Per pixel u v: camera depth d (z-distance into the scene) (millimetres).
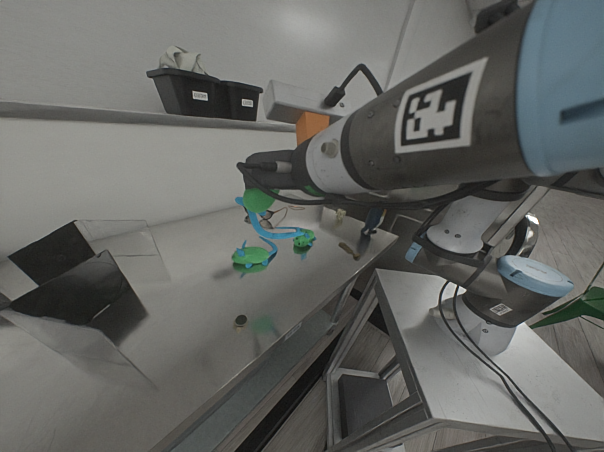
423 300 487
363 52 1402
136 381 282
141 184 582
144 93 732
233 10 793
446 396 311
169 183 633
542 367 366
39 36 537
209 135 646
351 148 110
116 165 523
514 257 347
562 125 52
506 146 63
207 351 325
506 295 325
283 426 904
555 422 294
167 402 265
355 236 713
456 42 2392
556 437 285
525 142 58
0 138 384
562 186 228
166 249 552
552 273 313
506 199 269
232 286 454
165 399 267
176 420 250
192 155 640
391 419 391
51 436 229
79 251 448
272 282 476
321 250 615
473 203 299
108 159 506
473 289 360
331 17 1102
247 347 337
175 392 275
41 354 301
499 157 67
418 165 88
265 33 913
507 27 57
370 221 705
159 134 554
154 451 236
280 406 859
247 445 749
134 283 436
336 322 1067
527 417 296
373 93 1724
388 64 1671
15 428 232
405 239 1036
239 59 891
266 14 879
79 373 284
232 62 878
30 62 546
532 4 54
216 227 682
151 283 441
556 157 59
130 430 239
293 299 436
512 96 55
